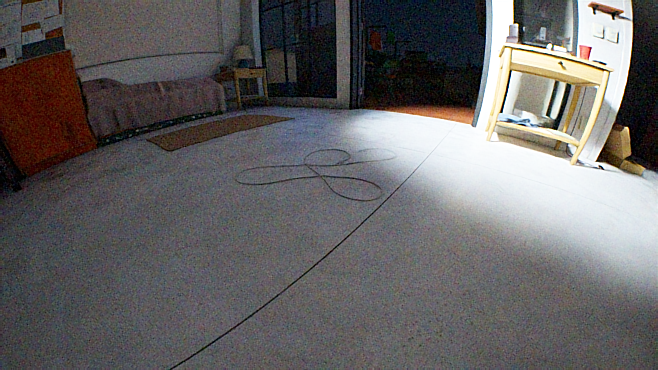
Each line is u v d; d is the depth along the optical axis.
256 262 0.337
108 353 0.134
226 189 0.566
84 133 1.081
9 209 0.419
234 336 0.208
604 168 0.743
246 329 0.220
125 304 0.223
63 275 0.238
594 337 0.099
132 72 1.398
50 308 0.160
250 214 0.462
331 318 0.240
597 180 0.586
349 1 1.188
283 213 0.465
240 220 0.442
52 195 0.542
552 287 0.220
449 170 0.659
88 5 0.595
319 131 1.121
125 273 0.282
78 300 0.200
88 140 1.131
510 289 0.243
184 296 0.260
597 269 0.215
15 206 0.446
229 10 1.668
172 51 1.552
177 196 0.534
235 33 1.946
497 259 0.307
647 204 0.354
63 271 0.247
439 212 0.452
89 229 0.381
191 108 1.704
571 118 0.817
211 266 0.323
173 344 0.180
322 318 0.241
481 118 1.303
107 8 0.752
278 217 0.452
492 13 0.734
